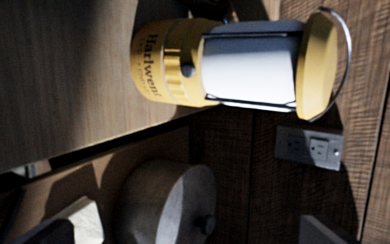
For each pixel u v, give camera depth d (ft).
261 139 1.869
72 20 0.827
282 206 1.889
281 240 1.944
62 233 0.262
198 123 2.113
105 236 1.336
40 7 0.744
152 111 1.202
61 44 0.808
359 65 1.488
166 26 0.997
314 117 0.932
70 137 0.877
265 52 0.798
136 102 1.110
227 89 0.900
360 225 1.650
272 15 1.595
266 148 1.864
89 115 0.927
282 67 0.776
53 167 3.340
